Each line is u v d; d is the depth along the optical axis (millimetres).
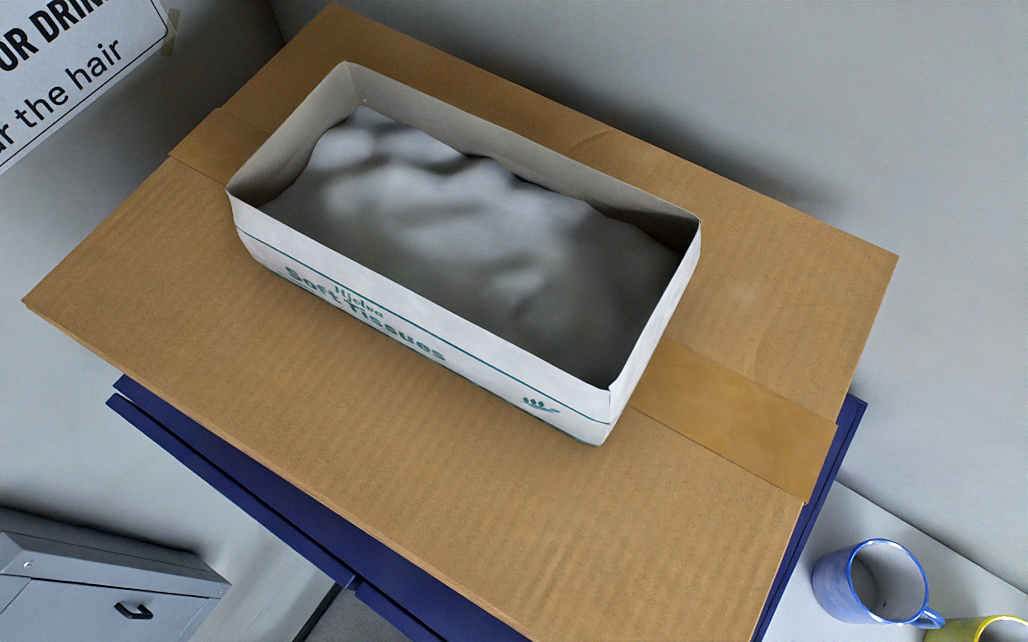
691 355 372
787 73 412
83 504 858
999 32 327
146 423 603
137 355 370
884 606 717
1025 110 348
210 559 1261
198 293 387
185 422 600
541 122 446
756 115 450
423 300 305
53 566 719
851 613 681
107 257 397
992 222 410
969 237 428
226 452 589
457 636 526
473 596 322
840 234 409
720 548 328
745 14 397
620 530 331
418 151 394
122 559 862
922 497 717
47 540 737
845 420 606
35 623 744
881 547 697
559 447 349
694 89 463
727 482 342
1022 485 599
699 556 326
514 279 349
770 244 405
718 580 321
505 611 315
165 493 1009
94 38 554
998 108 355
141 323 379
